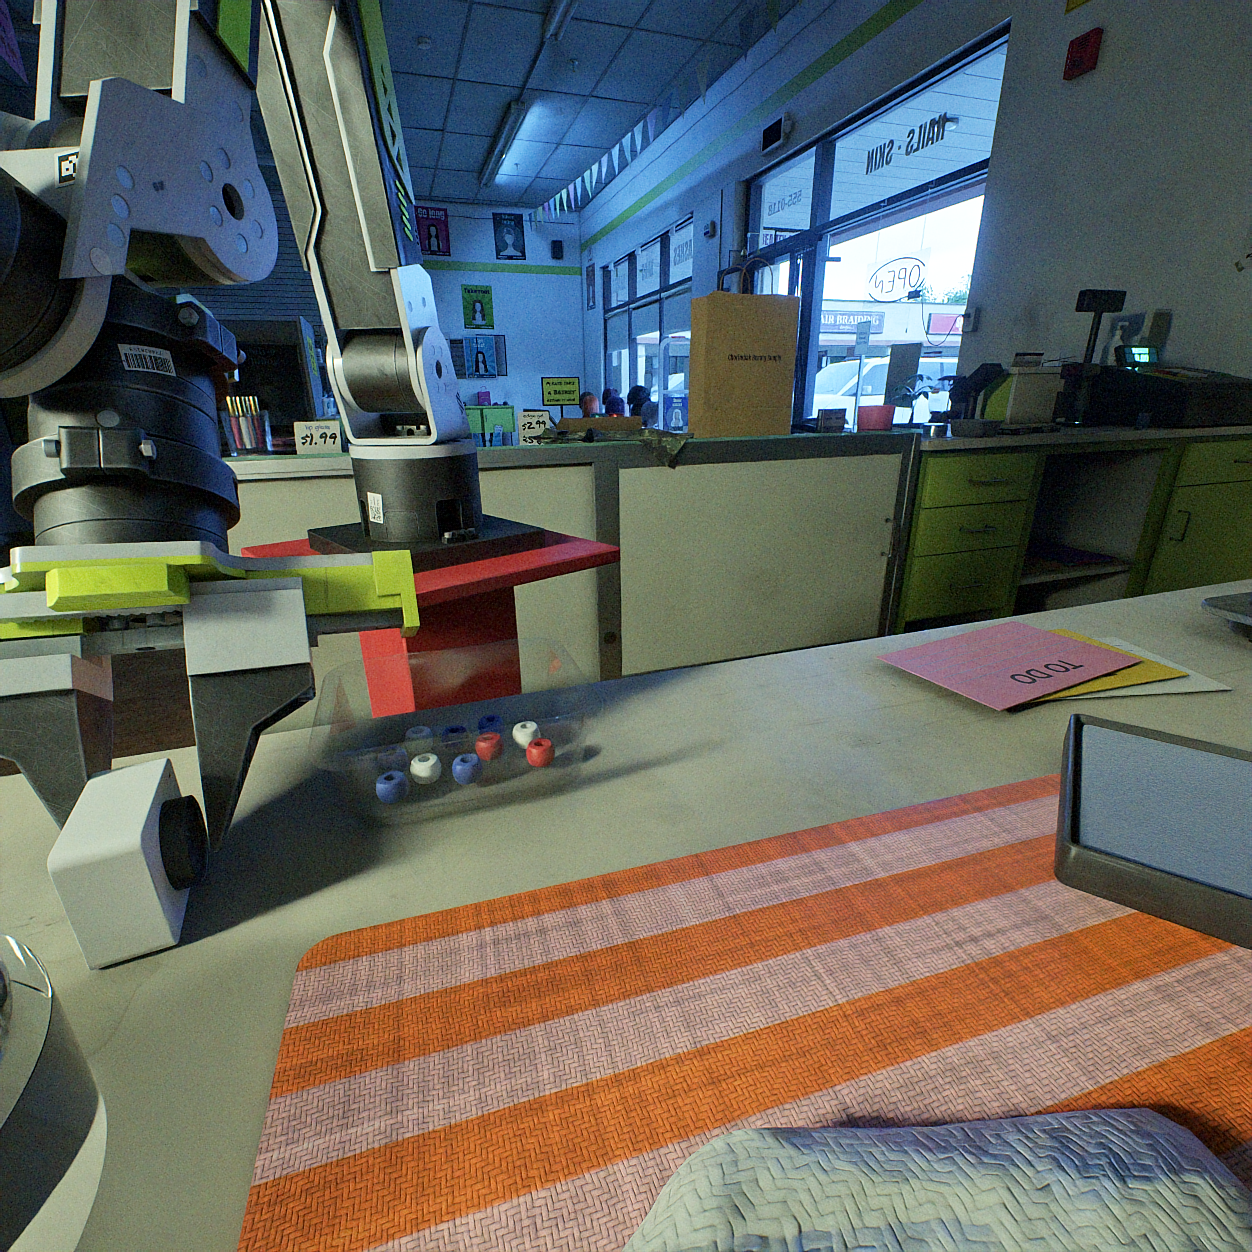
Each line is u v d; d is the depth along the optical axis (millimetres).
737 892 205
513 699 343
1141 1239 105
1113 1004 166
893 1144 123
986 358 3466
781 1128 125
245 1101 149
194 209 228
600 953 184
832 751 288
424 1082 150
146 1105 148
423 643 487
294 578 233
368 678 563
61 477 201
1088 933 188
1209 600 412
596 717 322
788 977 175
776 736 302
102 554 202
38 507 209
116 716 2269
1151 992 169
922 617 1940
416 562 444
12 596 200
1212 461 2134
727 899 203
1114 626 432
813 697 339
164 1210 129
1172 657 382
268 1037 163
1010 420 2402
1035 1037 158
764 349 1615
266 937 194
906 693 342
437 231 9117
